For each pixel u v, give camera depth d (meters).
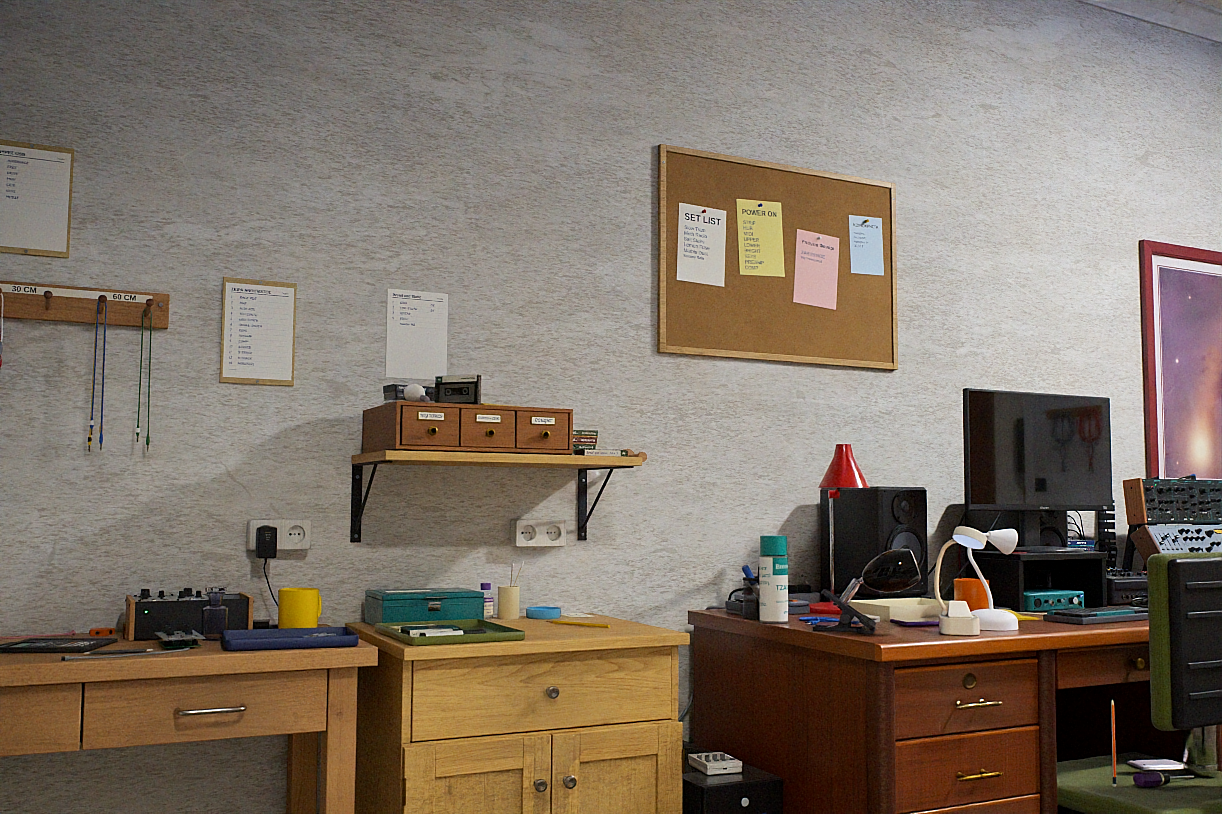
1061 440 3.083
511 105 2.835
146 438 2.364
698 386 3.023
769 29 3.209
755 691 2.630
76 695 1.914
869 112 3.353
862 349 3.266
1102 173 3.789
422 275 2.701
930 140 3.453
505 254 2.800
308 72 2.611
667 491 2.960
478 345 2.752
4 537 2.270
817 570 3.156
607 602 2.860
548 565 2.795
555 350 2.843
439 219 2.729
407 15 2.728
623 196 2.960
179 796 2.383
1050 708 2.425
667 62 3.049
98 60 2.409
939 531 3.364
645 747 2.341
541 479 2.803
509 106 2.832
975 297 3.492
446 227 2.736
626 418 2.920
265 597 2.489
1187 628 2.252
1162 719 2.255
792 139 3.219
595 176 2.927
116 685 1.943
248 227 2.527
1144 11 3.914
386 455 2.328
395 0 2.717
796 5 3.258
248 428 2.497
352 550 2.582
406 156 2.703
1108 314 3.755
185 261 2.462
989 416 2.971
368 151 2.662
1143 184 3.878
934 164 3.454
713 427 3.036
